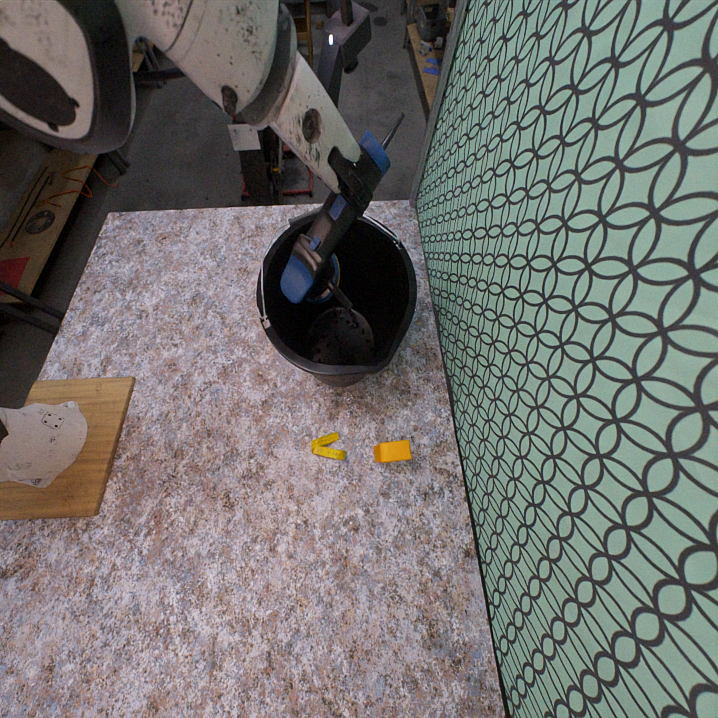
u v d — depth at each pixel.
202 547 0.519
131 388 0.636
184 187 2.246
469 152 0.505
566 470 0.302
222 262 0.784
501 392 0.424
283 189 2.218
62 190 1.928
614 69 0.239
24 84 0.119
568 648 0.306
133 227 0.843
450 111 0.582
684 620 0.200
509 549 0.416
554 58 0.299
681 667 0.202
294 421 0.607
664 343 0.206
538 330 0.344
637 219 0.224
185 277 0.766
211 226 0.839
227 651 0.461
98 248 0.812
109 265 0.786
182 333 0.697
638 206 0.222
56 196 1.905
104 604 0.488
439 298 0.682
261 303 0.414
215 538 0.524
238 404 0.624
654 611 0.219
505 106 0.391
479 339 0.489
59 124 0.136
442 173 0.634
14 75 0.116
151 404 0.627
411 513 0.535
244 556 0.512
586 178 0.266
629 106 0.225
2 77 0.115
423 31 2.719
